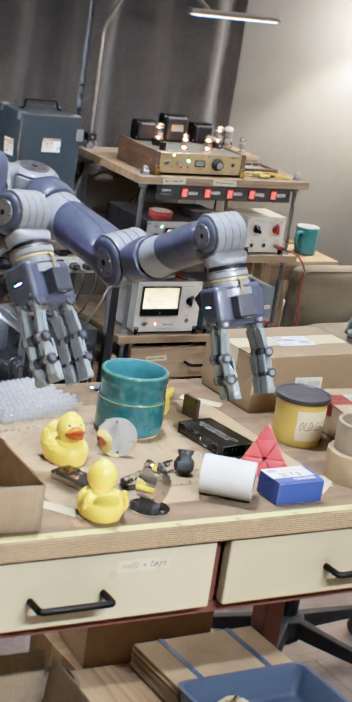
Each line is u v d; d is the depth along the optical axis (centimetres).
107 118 484.1
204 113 493.2
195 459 233.6
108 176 493.3
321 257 510.3
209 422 245.3
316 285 493.7
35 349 209.4
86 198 492.0
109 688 273.8
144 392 235.3
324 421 254.0
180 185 441.8
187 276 463.2
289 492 220.1
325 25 515.4
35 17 460.1
